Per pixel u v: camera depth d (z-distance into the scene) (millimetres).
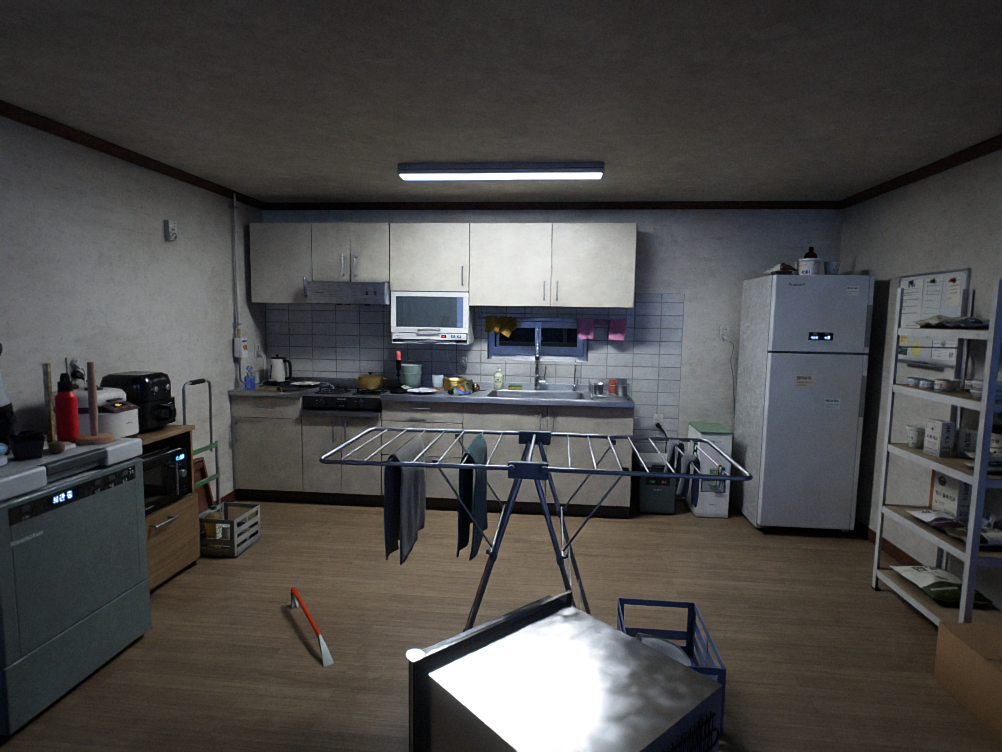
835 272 3798
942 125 2538
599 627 1492
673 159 3146
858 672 2334
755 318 3982
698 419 4463
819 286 3608
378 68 2041
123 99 2380
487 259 4176
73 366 2835
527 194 4107
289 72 2087
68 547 2082
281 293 4352
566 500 4068
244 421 4242
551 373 4537
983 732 2002
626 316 4357
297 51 1918
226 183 3906
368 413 4112
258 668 2298
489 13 1658
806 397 3685
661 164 3252
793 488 3752
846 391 3658
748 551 3537
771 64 1960
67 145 2793
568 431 4016
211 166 3455
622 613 2435
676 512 4229
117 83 2213
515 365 4558
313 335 4693
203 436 3930
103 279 3034
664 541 3675
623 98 2284
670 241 4346
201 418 3902
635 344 4451
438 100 2336
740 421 4249
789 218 4248
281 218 4618
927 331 2669
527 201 4356
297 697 2128
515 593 2954
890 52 1859
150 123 2679
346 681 2226
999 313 2250
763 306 3832
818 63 1947
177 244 3613
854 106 2330
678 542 3662
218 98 2352
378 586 3006
